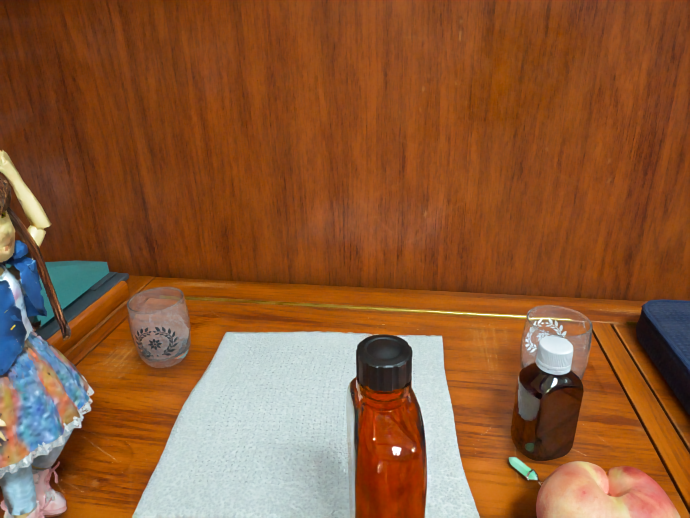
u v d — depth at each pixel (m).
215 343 0.677
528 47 0.648
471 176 0.725
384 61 0.683
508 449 0.492
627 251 0.731
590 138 0.679
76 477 0.475
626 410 0.537
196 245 0.843
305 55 0.696
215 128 0.758
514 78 0.665
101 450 0.505
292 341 0.668
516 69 0.661
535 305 0.747
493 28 0.646
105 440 0.518
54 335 0.654
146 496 0.447
